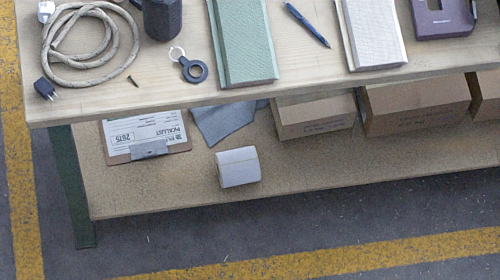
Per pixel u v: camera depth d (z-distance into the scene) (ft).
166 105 8.521
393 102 10.532
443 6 8.674
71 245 11.235
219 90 8.535
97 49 8.621
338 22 8.731
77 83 8.520
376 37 8.597
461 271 11.109
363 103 10.783
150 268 11.145
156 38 8.622
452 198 11.378
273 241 11.233
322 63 8.608
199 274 11.119
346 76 8.568
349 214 11.327
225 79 8.527
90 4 8.713
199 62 8.591
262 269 11.132
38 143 11.625
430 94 10.557
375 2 8.704
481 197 11.380
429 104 10.523
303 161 10.827
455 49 8.641
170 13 8.328
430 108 10.555
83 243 11.130
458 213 11.322
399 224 11.286
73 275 11.126
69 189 9.943
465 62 8.602
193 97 8.516
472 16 8.642
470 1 8.725
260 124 10.966
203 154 10.861
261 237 11.249
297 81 8.556
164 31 8.518
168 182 10.762
